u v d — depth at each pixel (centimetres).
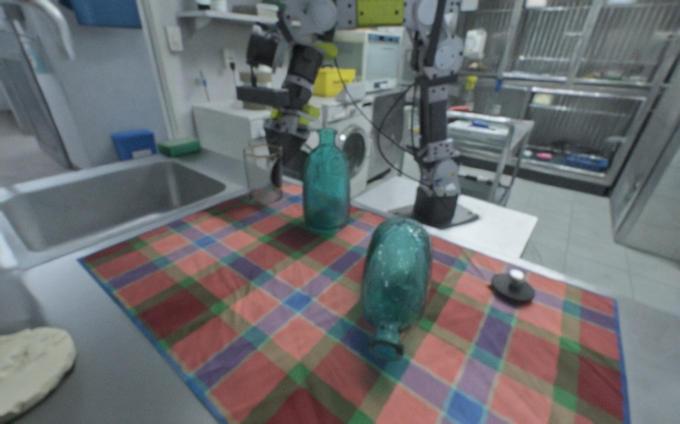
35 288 37.7
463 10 314.6
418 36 61.0
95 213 71.2
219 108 175.5
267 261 43.6
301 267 42.6
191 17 165.9
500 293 38.1
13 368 27.2
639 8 272.0
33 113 316.3
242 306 35.9
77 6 218.7
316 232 50.9
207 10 150.9
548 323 35.1
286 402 26.4
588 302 38.3
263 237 49.1
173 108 179.5
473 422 25.4
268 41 52.9
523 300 37.0
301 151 193.7
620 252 206.6
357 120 235.2
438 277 41.7
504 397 27.4
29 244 61.9
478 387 28.1
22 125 405.7
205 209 56.8
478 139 120.7
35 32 223.4
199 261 43.1
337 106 209.7
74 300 36.1
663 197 192.9
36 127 333.5
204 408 25.8
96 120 257.8
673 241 197.6
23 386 25.9
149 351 30.4
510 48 282.9
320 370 29.1
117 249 45.1
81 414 25.1
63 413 25.2
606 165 279.0
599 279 180.7
